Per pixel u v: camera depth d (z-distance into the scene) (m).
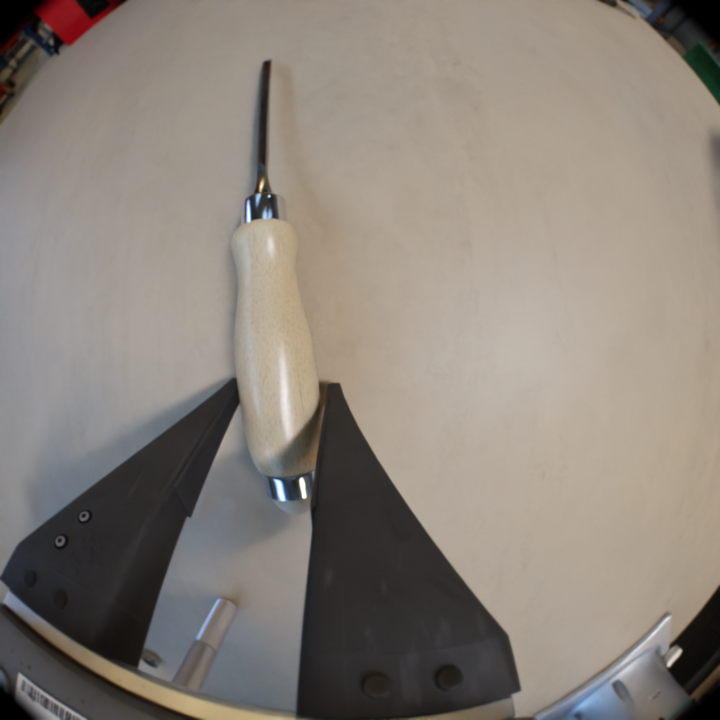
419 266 0.127
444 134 0.124
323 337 0.128
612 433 0.131
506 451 0.131
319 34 0.120
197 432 0.084
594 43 0.116
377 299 0.128
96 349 0.128
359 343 0.129
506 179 0.125
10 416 0.130
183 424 0.087
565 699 0.140
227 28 0.118
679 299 0.128
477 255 0.127
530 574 0.134
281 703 0.140
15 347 0.128
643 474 0.132
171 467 0.069
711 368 0.130
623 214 0.125
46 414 0.130
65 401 0.129
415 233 0.127
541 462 0.131
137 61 0.118
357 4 0.118
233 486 0.131
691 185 0.123
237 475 0.131
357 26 0.120
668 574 0.138
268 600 0.134
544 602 0.135
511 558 0.133
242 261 0.103
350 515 0.062
